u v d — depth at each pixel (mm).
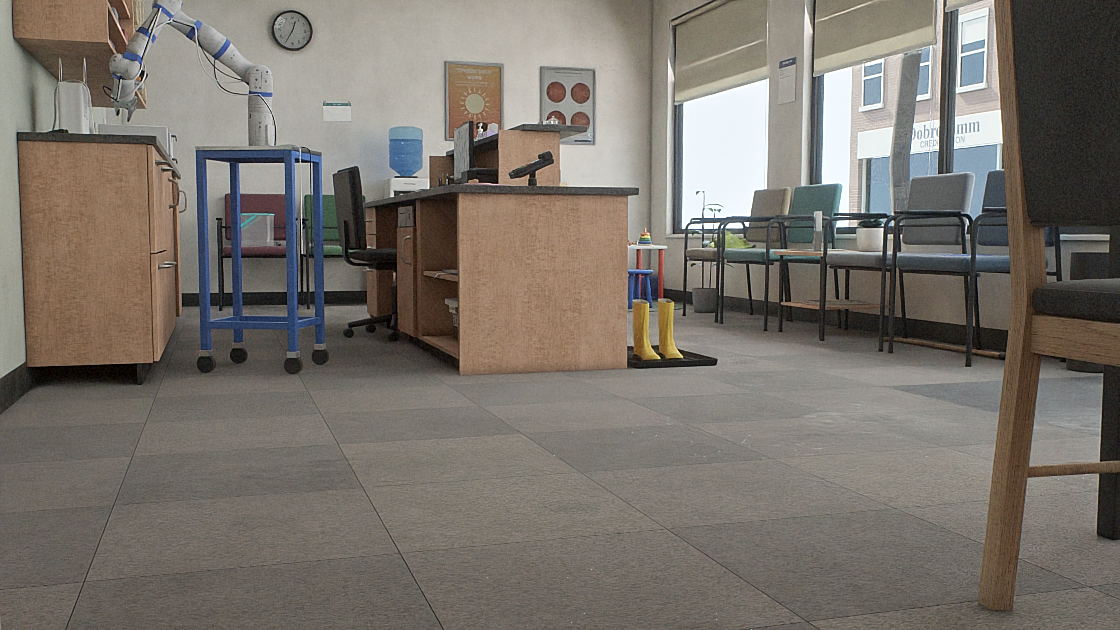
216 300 8134
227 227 7996
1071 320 1456
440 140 8570
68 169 3742
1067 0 1378
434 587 1658
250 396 3603
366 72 8349
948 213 4988
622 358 4358
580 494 2252
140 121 7874
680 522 2035
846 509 2134
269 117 4249
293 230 4116
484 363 4180
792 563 1782
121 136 3777
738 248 6896
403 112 8462
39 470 2473
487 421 3130
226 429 2994
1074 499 2220
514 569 1747
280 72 8150
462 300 4133
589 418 3184
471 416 3215
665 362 4398
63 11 3698
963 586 1668
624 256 4326
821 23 6602
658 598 1609
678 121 8767
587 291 4289
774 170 7121
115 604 1580
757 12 7380
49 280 3751
